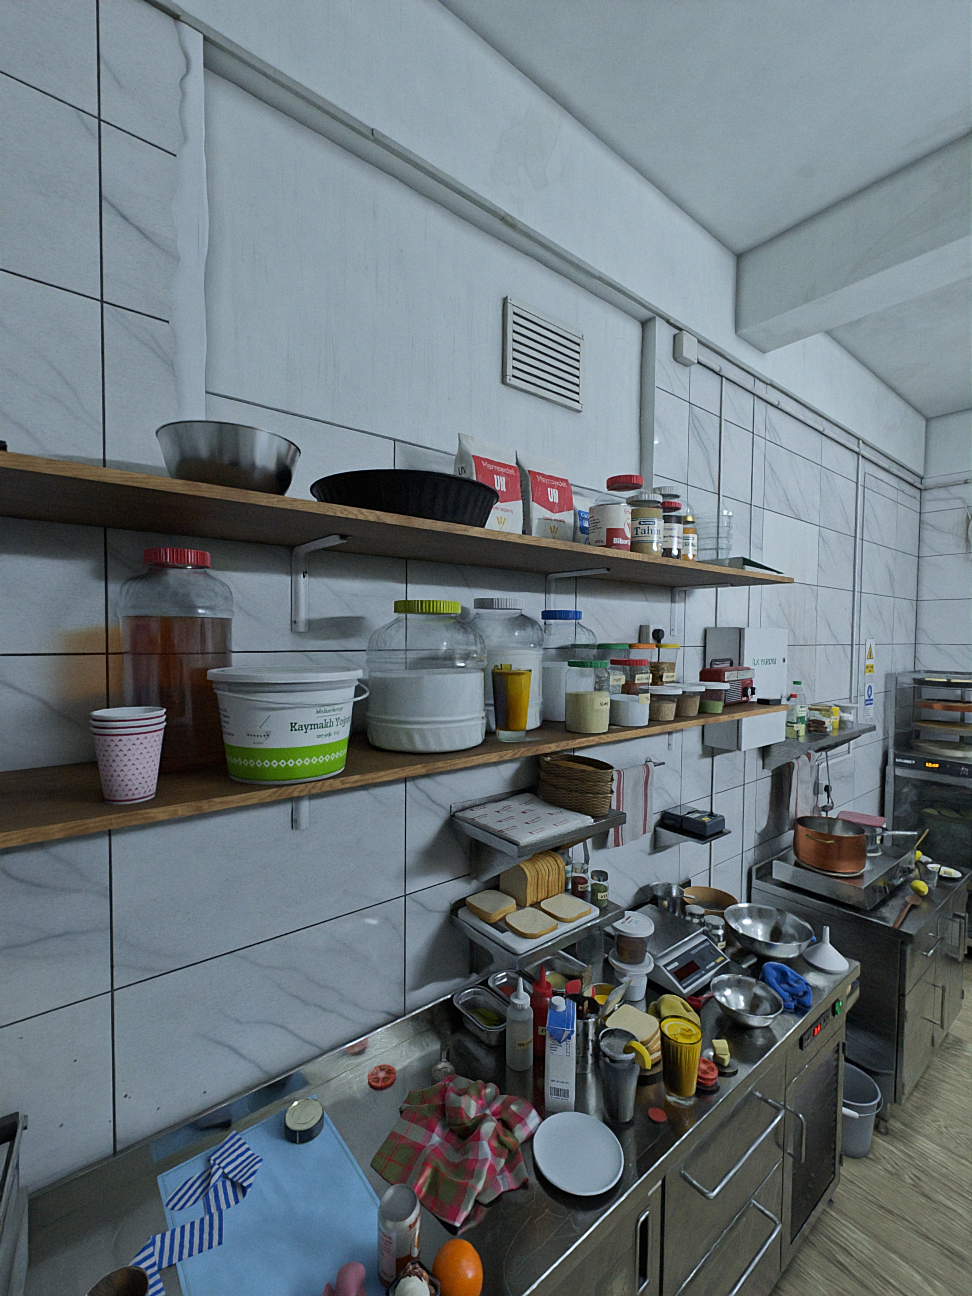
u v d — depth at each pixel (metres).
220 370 1.119
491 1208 0.968
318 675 0.814
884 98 1.550
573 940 1.365
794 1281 1.609
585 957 1.725
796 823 2.379
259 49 1.078
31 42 0.883
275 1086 1.168
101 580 0.963
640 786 1.839
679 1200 1.165
